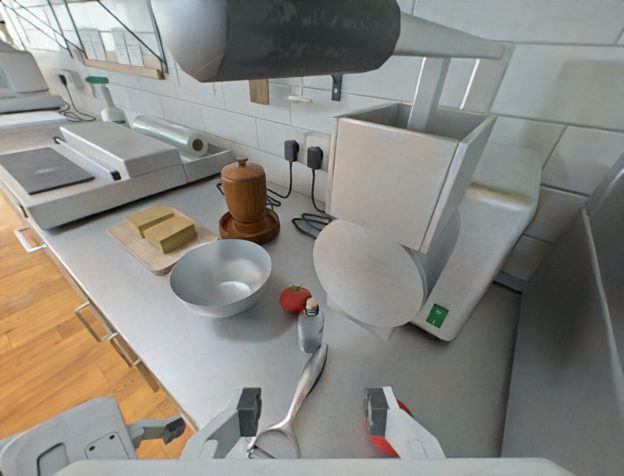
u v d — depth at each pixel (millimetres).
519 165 343
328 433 326
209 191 845
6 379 1215
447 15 445
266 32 61
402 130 174
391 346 427
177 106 1054
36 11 1446
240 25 56
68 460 194
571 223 429
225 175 553
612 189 357
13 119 1379
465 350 427
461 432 333
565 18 372
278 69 74
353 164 207
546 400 263
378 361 405
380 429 134
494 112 467
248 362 395
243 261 530
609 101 383
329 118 669
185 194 822
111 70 1191
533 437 255
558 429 226
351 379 381
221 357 399
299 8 65
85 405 228
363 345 426
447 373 394
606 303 249
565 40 381
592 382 213
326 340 430
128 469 95
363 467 96
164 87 1048
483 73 379
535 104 431
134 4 925
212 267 518
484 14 418
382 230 220
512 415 316
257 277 511
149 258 546
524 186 287
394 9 101
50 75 1807
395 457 310
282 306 446
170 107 1088
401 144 178
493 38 425
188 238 598
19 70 1577
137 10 930
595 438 184
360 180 210
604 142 404
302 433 325
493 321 476
